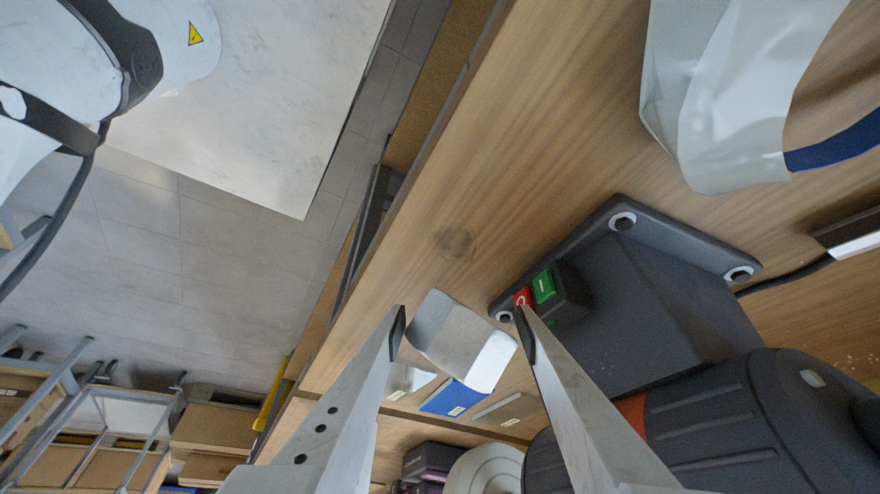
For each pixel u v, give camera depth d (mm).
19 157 239
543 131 258
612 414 88
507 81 234
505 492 401
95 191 1482
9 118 230
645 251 301
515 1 204
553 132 259
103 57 281
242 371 2704
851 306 386
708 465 193
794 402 179
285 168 516
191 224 1591
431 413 694
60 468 3598
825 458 163
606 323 291
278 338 2316
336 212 1495
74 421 3603
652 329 259
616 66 226
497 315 405
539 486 288
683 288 287
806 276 347
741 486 181
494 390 585
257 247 1681
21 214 1598
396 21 981
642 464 73
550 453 294
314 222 1544
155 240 1678
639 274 275
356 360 117
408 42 1015
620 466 73
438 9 956
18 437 2201
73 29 264
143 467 3806
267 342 2361
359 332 482
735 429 189
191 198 1481
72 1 266
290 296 1964
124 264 1818
